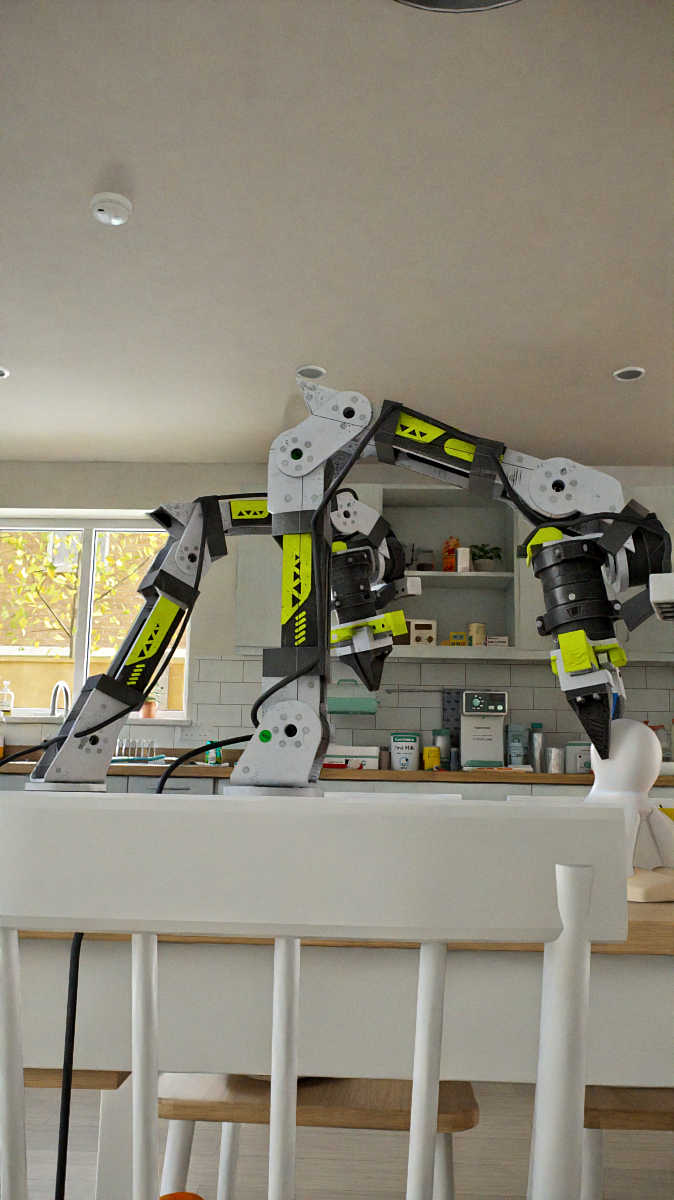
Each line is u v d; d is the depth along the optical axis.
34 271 3.029
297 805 0.501
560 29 2.029
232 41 2.079
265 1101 1.250
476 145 2.398
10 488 4.798
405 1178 2.227
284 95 2.238
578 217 2.689
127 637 1.305
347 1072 0.692
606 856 0.501
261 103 2.266
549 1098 0.492
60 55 2.129
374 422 0.972
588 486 0.932
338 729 4.543
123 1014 0.704
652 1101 1.281
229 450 4.603
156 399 4.013
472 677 4.563
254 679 4.595
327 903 0.490
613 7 1.970
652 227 2.729
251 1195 2.117
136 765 3.931
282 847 0.496
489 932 0.490
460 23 2.018
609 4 1.962
